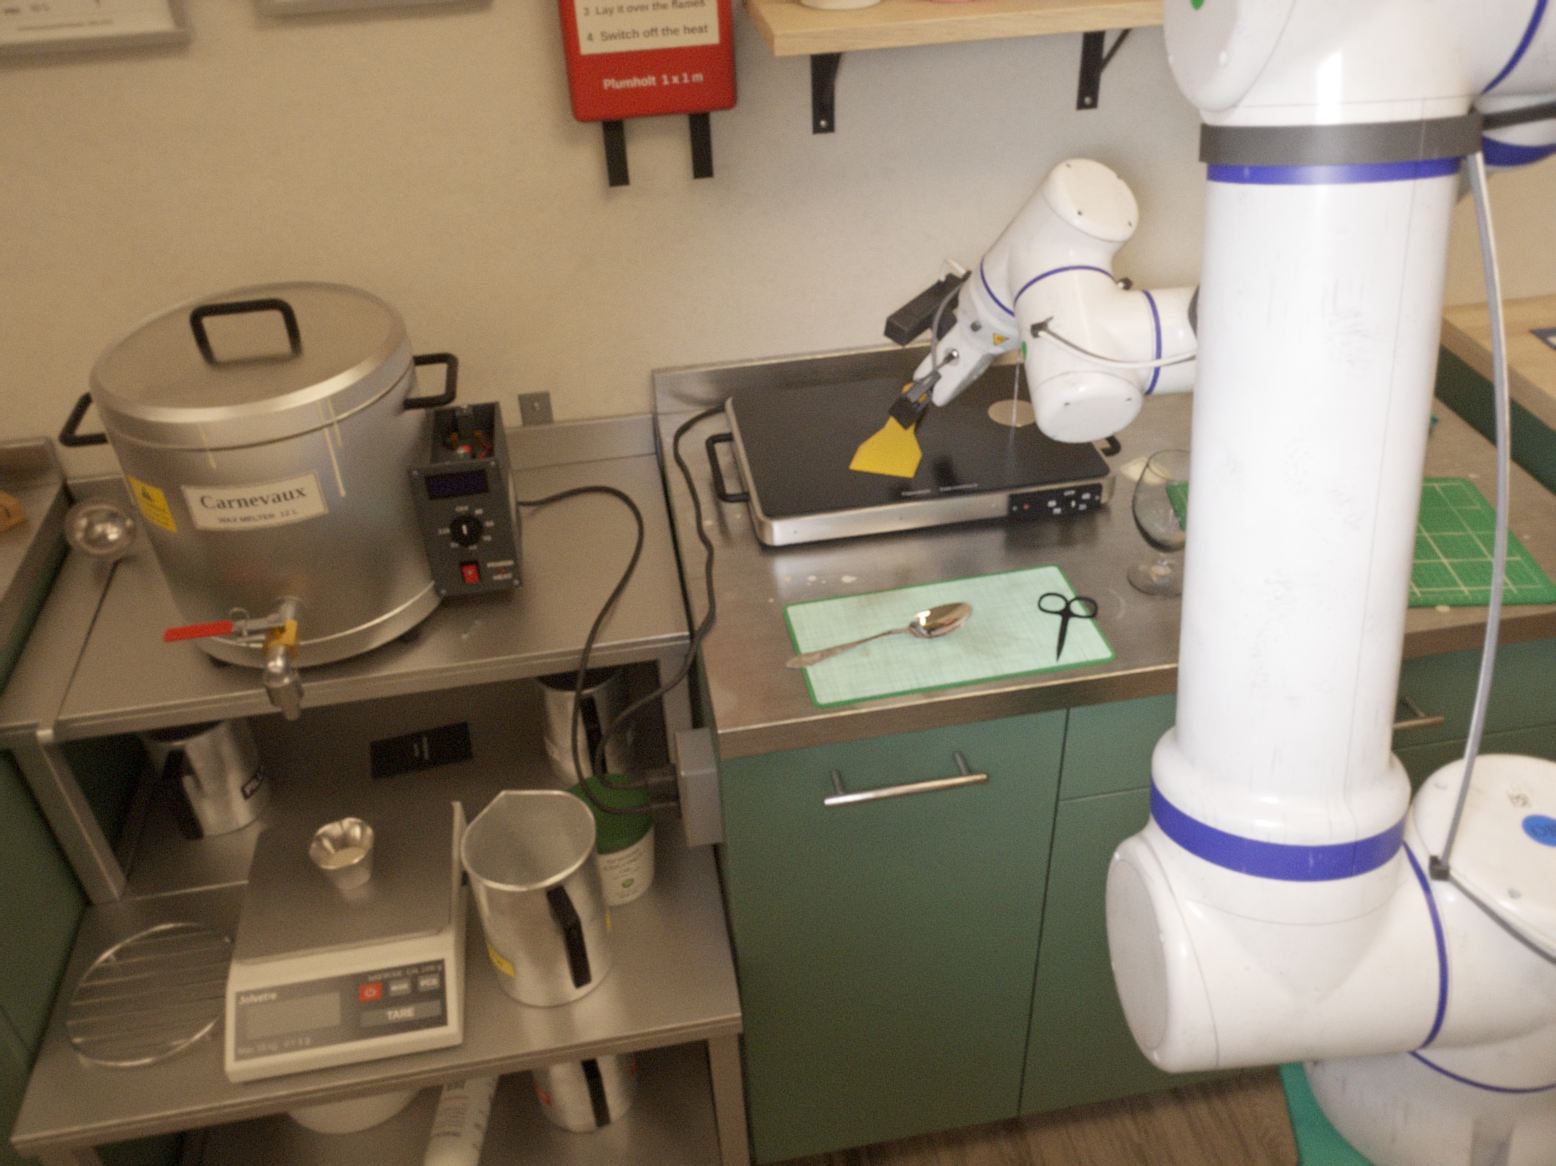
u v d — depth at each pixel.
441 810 1.539
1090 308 1.209
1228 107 0.690
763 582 1.422
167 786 1.515
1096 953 1.579
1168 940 0.831
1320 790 0.787
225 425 1.220
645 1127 1.706
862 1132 1.718
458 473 1.380
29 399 1.589
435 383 1.669
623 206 1.578
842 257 1.666
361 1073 1.352
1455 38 0.648
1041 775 1.378
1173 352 1.207
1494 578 0.751
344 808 1.658
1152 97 1.614
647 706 1.795
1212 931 0.826
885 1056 1.627
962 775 1.304
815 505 1.458
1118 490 1.545
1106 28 1.334
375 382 1.295
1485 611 1.340
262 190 1.495
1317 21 0.636
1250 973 0.822
